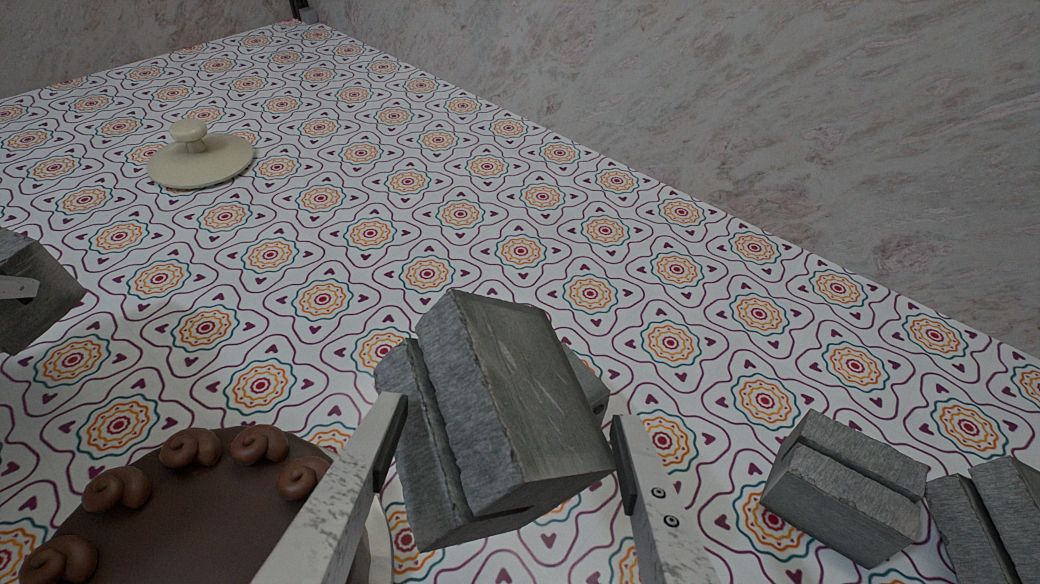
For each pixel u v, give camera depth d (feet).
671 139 1.682
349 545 0.381
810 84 1.337
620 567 0.950
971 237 1.282
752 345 1.318
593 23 1.648
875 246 1.442
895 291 1.470
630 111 1.727
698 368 1.262
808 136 1.406
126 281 1.381
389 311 1.347
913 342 1.346
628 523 1.004
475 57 2.060
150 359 1.217
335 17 2.530
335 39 2.506
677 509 0.411
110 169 1.718
